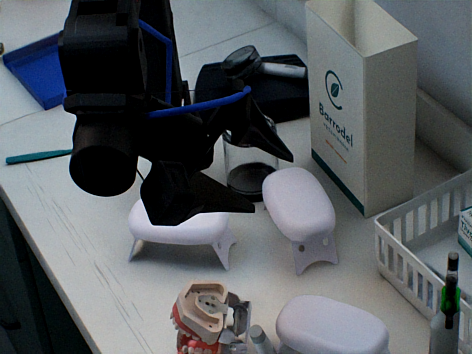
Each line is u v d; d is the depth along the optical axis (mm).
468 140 1358
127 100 950
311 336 1114
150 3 1201
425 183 1396
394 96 1259
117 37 932
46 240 1370
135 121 982
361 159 1303
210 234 1264
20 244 1721
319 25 1295
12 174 1487
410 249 1288
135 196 1426
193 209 1058
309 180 1317
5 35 1797
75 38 935
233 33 1736
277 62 1605
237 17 1776
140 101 974
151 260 1324
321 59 1322
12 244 1725
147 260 1324
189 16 1792
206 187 1086
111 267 1320
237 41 1716
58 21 1818
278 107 1515
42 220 1402
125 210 1404
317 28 1304
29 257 1743
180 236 1266
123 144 940
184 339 1188
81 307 1269
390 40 1294
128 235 1365
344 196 1389
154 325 1236
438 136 1422
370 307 1229
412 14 1404
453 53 1349
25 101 1630
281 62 1604
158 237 1273
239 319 1181
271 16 1769
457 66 1351
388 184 1335
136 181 1451
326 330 1116
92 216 1400
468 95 1351
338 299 1244
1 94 1652
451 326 1030
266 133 1045
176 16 1796
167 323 1236
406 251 1182
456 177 1273
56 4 1867
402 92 1262
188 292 1159
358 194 1345
